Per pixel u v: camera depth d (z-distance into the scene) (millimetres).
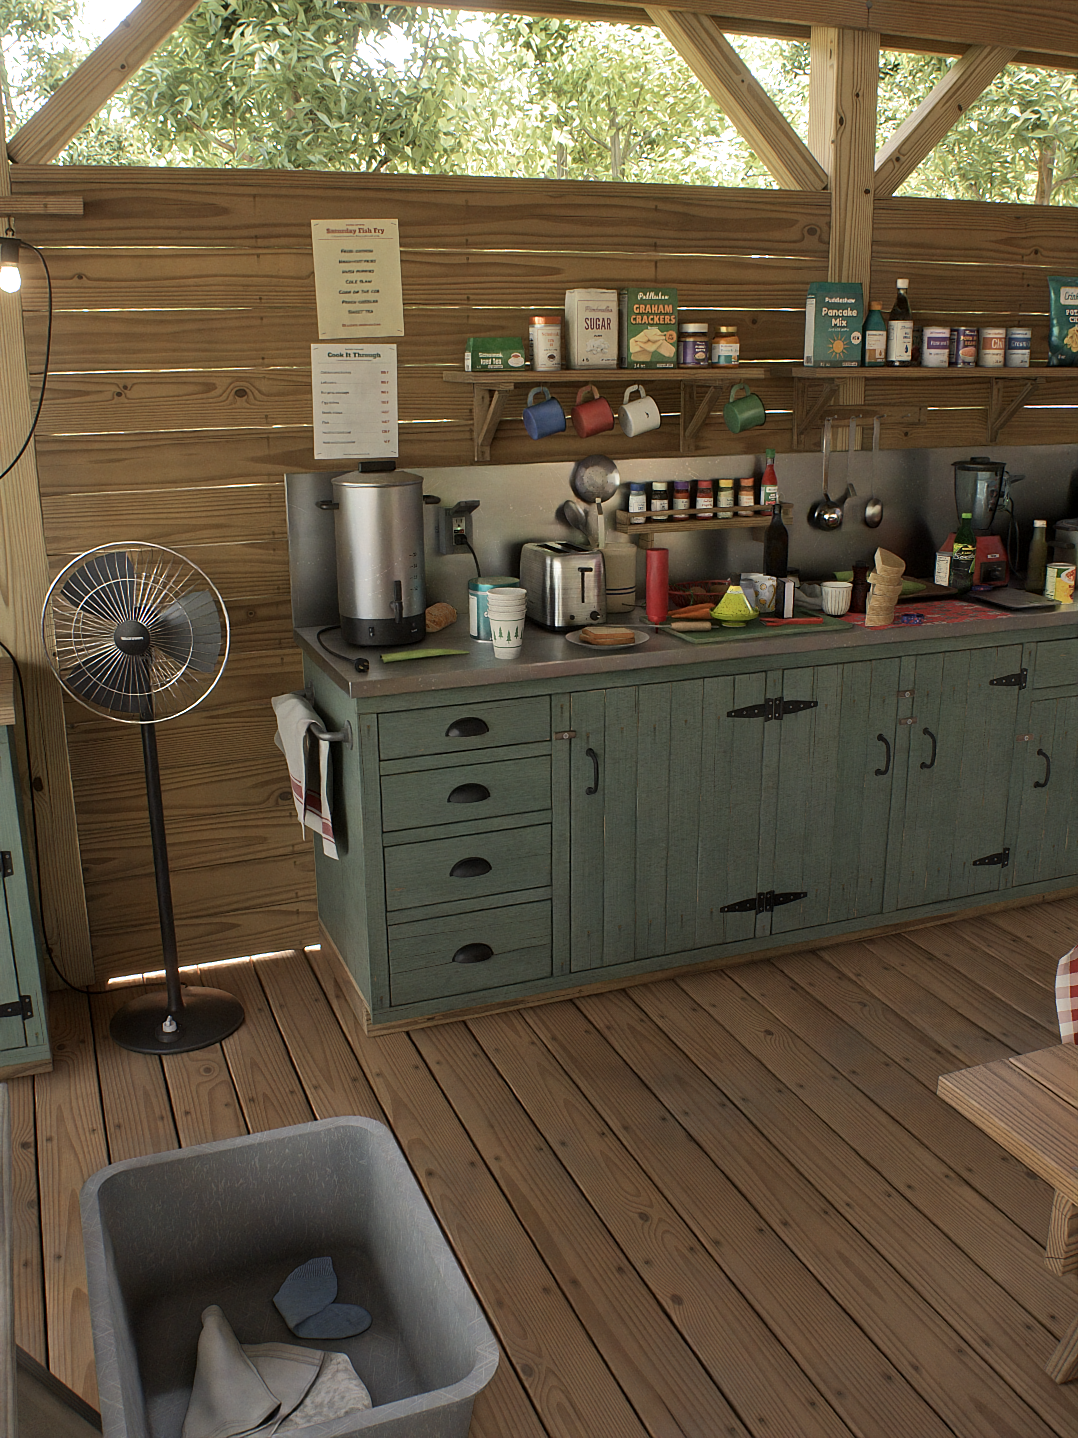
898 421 3818
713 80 3416
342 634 3128
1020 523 4081
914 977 3403
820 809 3366
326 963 3517
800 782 3320
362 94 11459
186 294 3036
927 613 3440
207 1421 1405
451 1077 2960
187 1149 1645
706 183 18951
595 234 3358
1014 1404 1999
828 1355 2114
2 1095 1529
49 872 3270
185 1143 2712
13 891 2781
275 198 3052
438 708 2905
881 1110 2808
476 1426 1979
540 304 3354
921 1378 2059
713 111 20034
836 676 3276
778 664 3203
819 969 3456
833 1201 2509
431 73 11920
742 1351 2127
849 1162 2629
